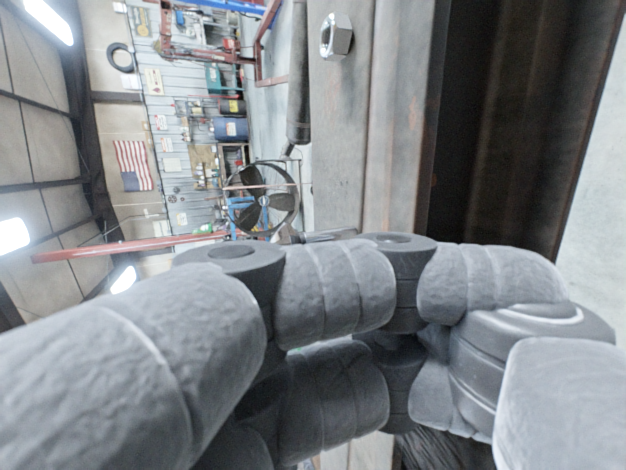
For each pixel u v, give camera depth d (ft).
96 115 18.974
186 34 19.261
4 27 12.632
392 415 0.203
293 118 6.973
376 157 0.512
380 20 0.449
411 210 0.437
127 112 19.596
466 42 0.657
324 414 0.174
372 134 0.514
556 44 0.579
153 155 20.442
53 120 16.205
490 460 0.883
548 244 0.642
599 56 0.519
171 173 21.381
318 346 0.222
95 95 18.330
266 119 14.049
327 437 0.174
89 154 19.051
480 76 0.703
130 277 19.752
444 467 1.104
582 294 2.303
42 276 13.520
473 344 0.165
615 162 2.008
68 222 16.912
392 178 0.473
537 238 0.663
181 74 19.863
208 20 18.170
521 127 0.665
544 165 0.629
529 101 0.641
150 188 21.299
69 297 15.246
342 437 0.178
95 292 16.943
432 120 0.394
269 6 8.591
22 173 13.414
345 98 0.596
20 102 12.814
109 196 20.586
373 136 0.512
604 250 2.131
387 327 0.189
